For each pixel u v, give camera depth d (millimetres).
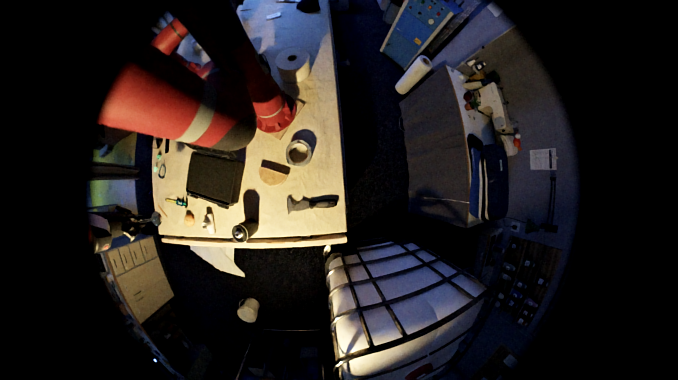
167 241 545
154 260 1050
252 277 1432
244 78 253
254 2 441
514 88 449
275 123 536
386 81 1422
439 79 795
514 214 668
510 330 414
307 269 1493
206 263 1351
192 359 900
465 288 516
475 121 740
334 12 1236
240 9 436
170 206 529
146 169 1111
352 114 1416
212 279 1372
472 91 724
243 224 492
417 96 1114
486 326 679
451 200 942
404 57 1205
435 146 1059
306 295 1519
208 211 566
